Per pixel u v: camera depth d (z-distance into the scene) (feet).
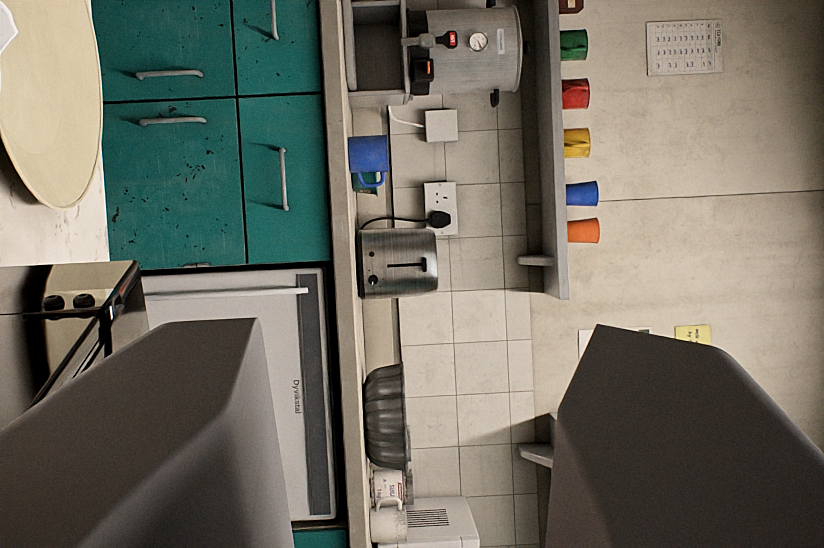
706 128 7.713
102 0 5.551
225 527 0.284
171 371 0.299
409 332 7.754
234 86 5.605
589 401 0.271
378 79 7.345
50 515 0.221
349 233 5.615
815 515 0.219
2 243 1.667
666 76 7.676
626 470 0.235
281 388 5.802
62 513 0.221
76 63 2.038
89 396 0.283
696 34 7.649
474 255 7.721
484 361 7.785
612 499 0.222
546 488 7.895
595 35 7.641
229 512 0.285
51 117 1.921
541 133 7.502
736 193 7.757
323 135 5.635
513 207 7.701
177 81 5.593
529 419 7.827
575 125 7.688
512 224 7.710
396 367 6.457
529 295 7.777
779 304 7.829
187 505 0.258
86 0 2.039
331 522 5.950
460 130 7.648
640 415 0.264
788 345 7.855
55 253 1.937
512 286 7.746
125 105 5.597
